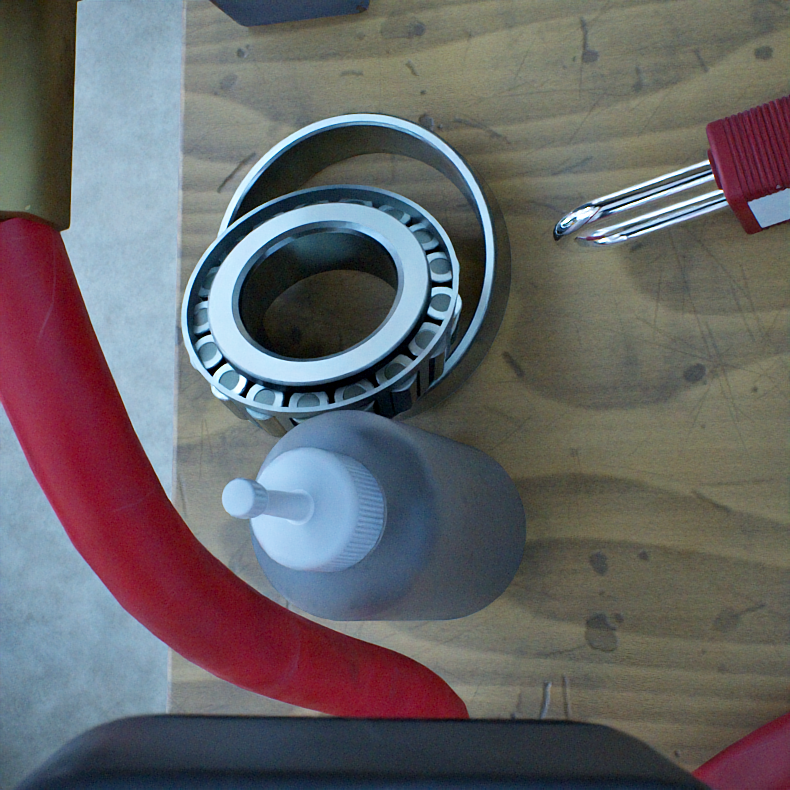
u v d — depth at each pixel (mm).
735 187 375
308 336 448
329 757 89
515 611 420
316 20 458
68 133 221
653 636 407
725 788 382
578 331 423
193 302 423
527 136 433
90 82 1499
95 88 1496
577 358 422
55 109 218
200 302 427
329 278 448
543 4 436
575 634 414
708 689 401
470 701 421
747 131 376
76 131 1497
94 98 1495
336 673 302
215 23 469
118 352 1456
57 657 1442
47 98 216
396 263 414
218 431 454
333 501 333
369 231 421
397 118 429
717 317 411
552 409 423
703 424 409
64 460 228
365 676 315
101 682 1424
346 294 446
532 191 431
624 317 419
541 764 88
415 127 427
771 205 386
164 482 1426
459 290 435
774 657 397
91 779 83
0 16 213
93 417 227
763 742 382
